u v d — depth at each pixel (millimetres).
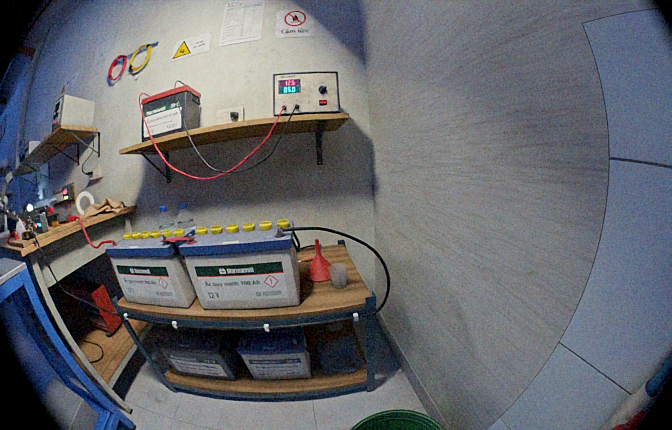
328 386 572
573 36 93
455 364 382
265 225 547
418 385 555
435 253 495
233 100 748
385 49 613
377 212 917
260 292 484
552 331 164
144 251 390
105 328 415
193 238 447
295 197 879
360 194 937
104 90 515
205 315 435
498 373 245
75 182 533
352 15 774
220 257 448
